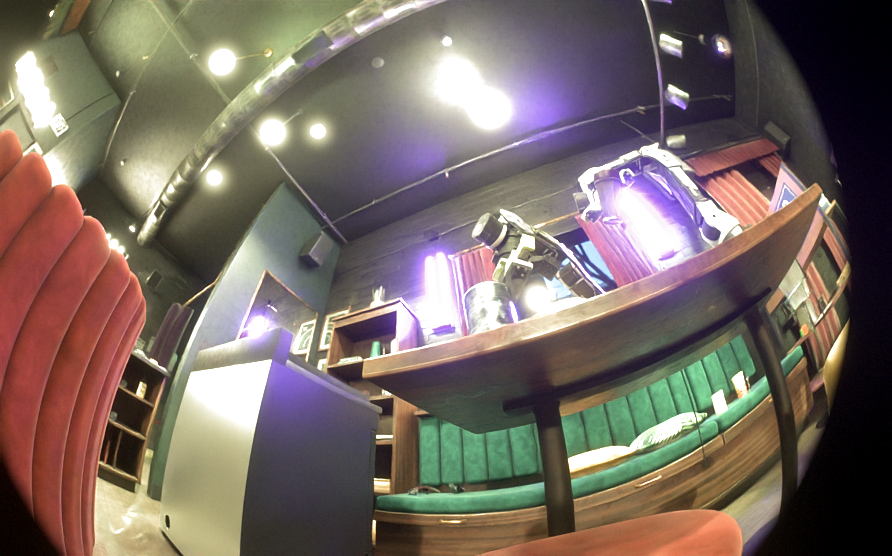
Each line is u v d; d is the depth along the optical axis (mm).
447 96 2404
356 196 3366
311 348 2764
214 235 3788
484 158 2933
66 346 130
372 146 2856
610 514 546
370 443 1077
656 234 1640
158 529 450
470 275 2324
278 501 559
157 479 863
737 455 291
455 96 2399
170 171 2808
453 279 2519
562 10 1483
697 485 370
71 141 1148
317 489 707
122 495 513
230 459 580
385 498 1003
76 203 140
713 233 332
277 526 504
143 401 1020
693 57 1196
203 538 399
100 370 200
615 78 1908
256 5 1472
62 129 878
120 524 271
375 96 2415
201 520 451
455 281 2410
